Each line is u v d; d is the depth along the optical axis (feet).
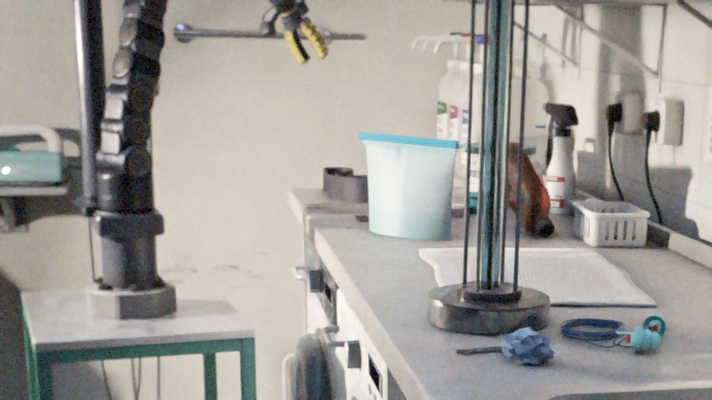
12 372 11.367
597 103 9.259
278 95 11.282
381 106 11.522
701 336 5.471
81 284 11.308
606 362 5.007
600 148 9.236
